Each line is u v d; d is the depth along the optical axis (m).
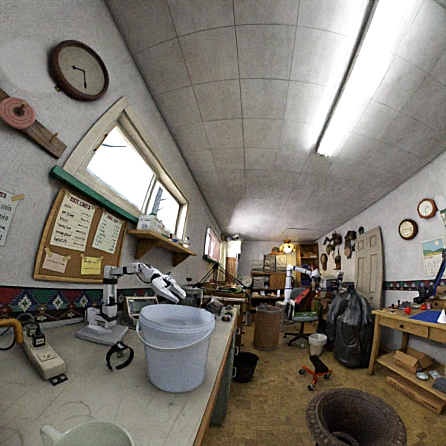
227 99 0.695
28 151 0.152
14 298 0.131
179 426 0.108
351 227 2.167
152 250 0.917
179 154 1.188
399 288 0.992
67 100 0.202
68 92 0.186
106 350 0.258
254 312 3.296
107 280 0.376
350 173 1.154
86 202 0.401
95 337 0.279
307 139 0.923
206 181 1.668
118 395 0.133
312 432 0.182
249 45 0.354
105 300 0.357
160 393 0.176
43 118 0.157
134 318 0.501
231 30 0.285
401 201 1.027
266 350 1.655
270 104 0.699
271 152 1.144
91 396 0.103
